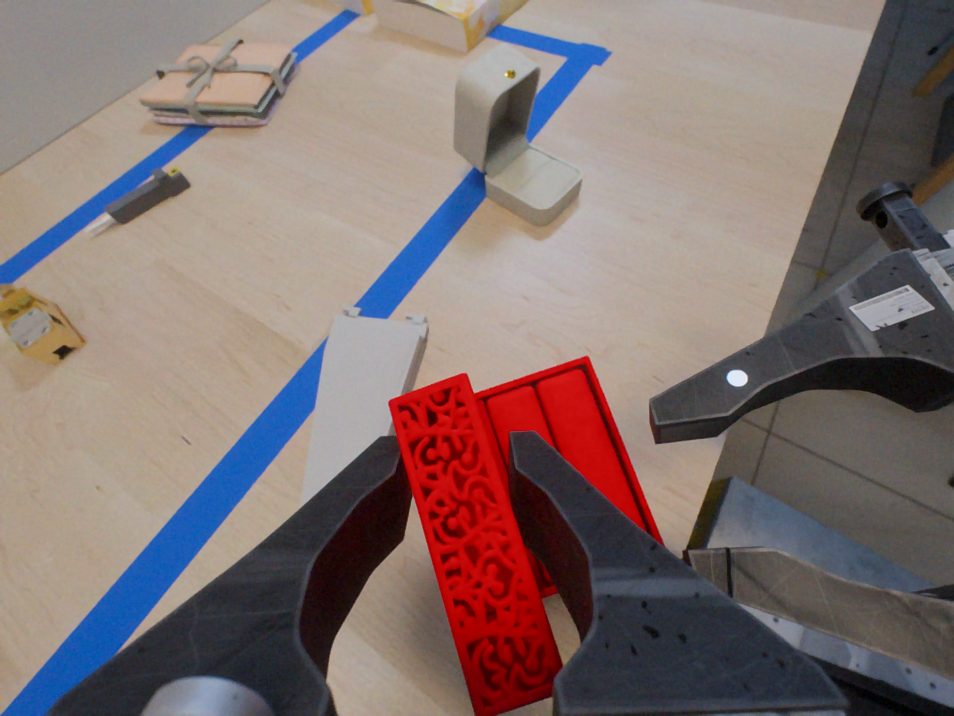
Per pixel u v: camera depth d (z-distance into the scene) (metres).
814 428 0.985
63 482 0.235
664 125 0.341
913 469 0.928
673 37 0.401
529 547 0.111
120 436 0.246
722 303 0.259
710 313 0.256
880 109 1.491
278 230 0.316
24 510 0.229
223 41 0.461
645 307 0.261
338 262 0.297
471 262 0.288
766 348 0.113
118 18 0.393
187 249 0.314
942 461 0.931
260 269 0.299
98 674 0.061
